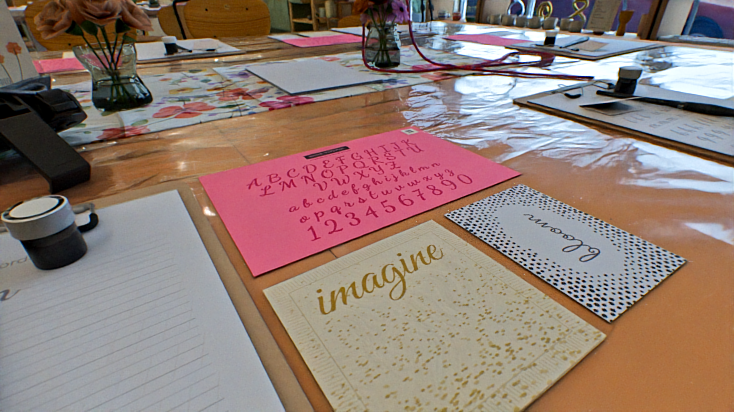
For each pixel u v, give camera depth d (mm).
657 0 2428
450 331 185
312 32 1300
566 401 156
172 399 152
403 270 224
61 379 160
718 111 452
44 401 152
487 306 199
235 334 180
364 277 219
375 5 707
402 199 299
